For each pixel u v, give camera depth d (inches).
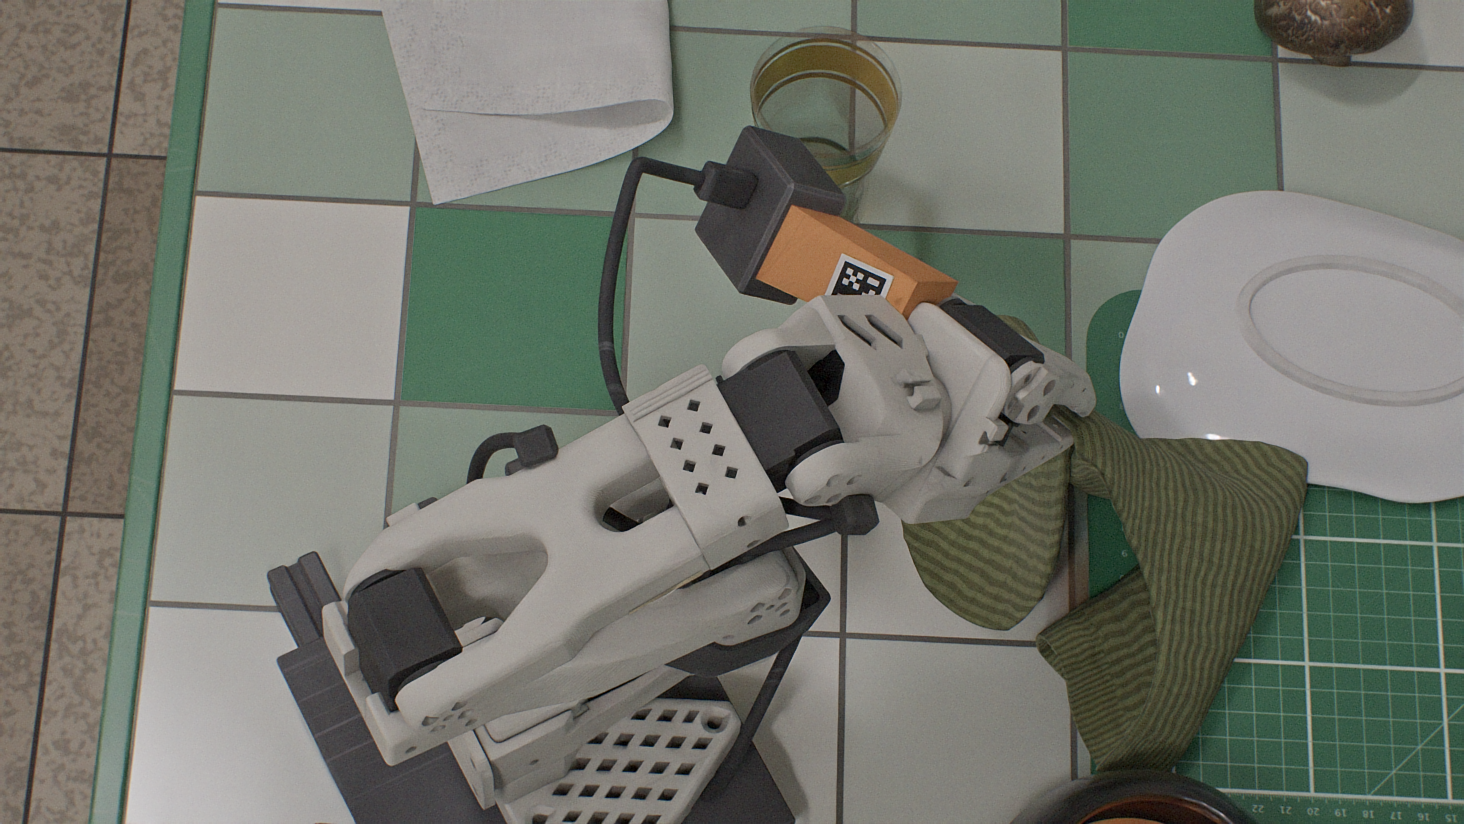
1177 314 48.53
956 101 50.63
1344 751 46.40
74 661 76.84
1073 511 47.84
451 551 39.38
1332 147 50.62
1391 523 47.91
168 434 47.66
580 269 49.10
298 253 48.99
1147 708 44.97
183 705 45.94
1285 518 46.76
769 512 38.46
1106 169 50.26
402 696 38.49
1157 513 45.00
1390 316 48.61
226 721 45.87
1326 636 47.12
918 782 45.99
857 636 46.86
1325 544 47.72
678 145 50.07
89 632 77.16
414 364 48.31
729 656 42.23
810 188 40.98
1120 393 48.58
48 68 83.45
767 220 41.11
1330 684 46.81
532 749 42.27
